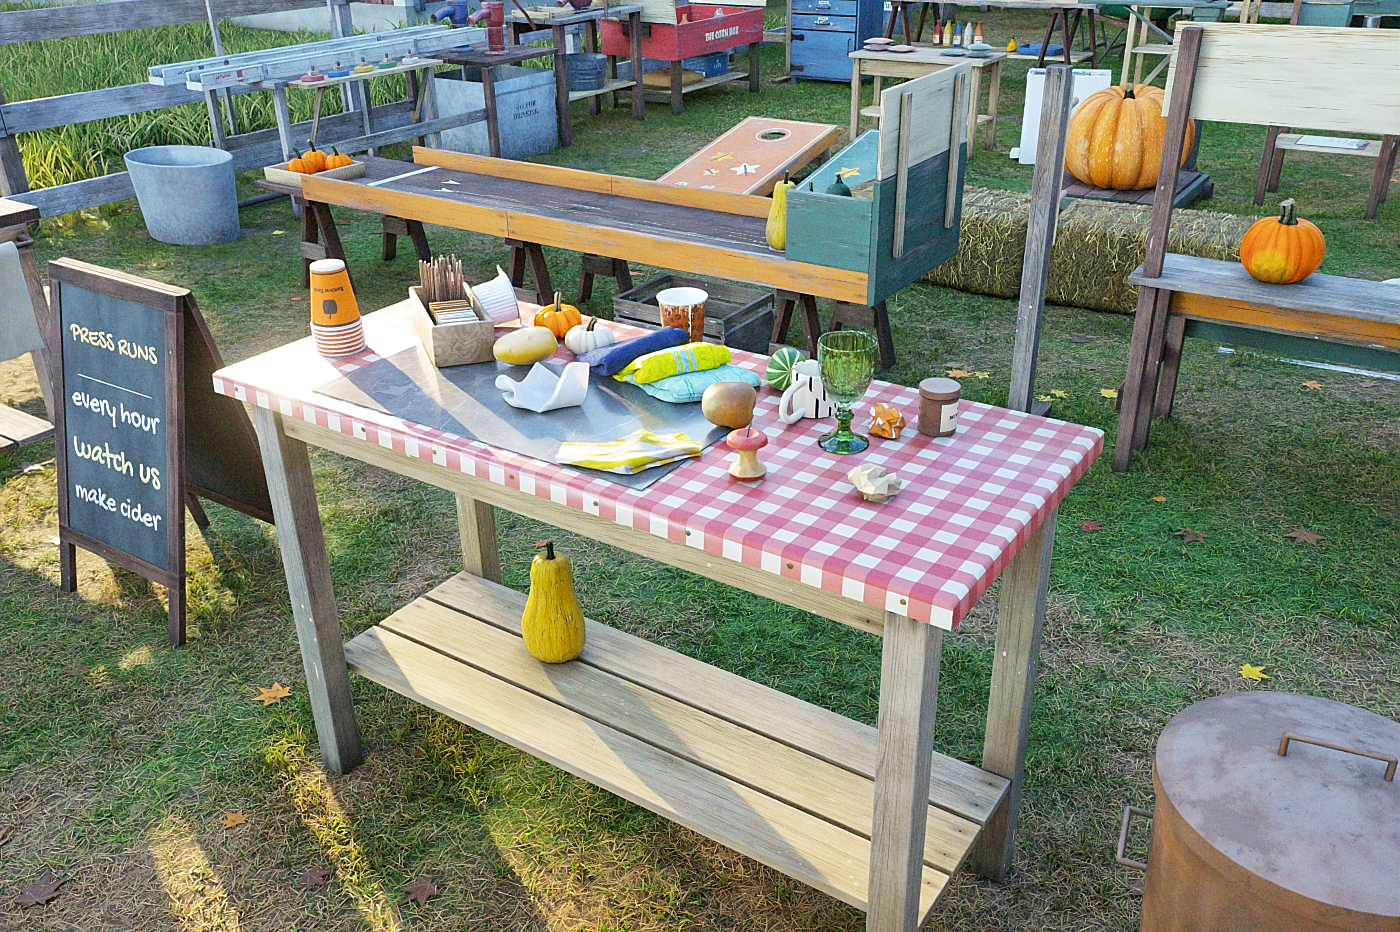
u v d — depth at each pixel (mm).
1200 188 6455
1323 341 3722
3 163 6121
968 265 5181
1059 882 2227
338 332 2189
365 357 2202
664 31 8722
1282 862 1449
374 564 3263
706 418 1874
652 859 2296
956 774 2133
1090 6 8405
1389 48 2944
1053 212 3649
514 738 2242
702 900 2197
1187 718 1691
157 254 5947
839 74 9839
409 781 2490
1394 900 1401
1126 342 4674
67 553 3161
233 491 3243
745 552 1598
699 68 9543
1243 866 1459
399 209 4822
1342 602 3032
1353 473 3664
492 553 2766
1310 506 3480
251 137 6772
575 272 5595
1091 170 6175
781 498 1688
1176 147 3248
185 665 2886
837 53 9779
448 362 2132
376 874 2278
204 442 3160
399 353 2208
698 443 1840
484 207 4557
